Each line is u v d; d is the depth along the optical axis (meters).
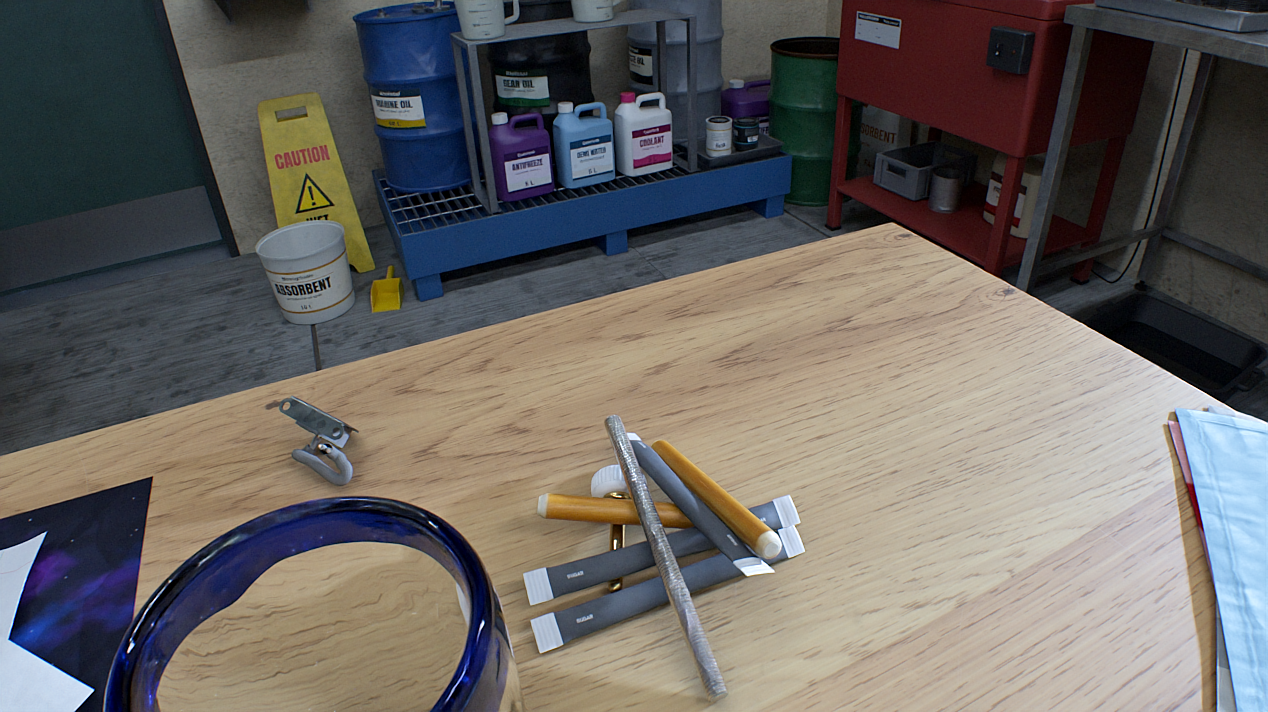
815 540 0.293
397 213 2.749
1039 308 0.438
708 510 0.278
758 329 0.432
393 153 2.473
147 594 0.278
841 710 0.230
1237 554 0.264
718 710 0.232
